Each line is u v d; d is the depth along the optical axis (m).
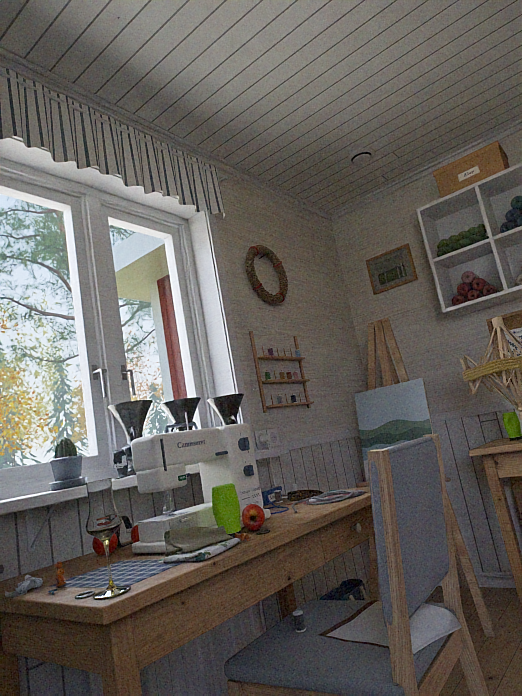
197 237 2.412
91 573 1.162
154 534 1.270
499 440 2.593
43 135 1.669
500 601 2.500
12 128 1.591
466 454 2.838
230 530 1.281
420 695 1.002
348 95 2.264
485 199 2.688
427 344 3.008
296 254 2.972
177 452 1.346
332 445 2.724
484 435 2.782
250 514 1.334
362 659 1.075
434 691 1.060
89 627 0.963
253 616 1.841
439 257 2.738
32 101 1.691
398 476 1.074
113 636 0.896
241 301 2.430
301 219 3.139
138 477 1.328
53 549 1.429
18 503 1.207
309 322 2.881
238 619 1.793
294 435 2.477
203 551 1.084
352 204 3.330
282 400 2.476
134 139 2.020
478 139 2.836
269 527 1.358
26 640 1.110
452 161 2.947
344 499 1.620
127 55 1.827
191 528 1.251
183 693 1.535
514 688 1.723
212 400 2.052
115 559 1.295
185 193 2.196
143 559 1.223
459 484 2.855
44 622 1.066
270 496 1.903
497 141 2.574
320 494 1.826
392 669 0.977
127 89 1.990
